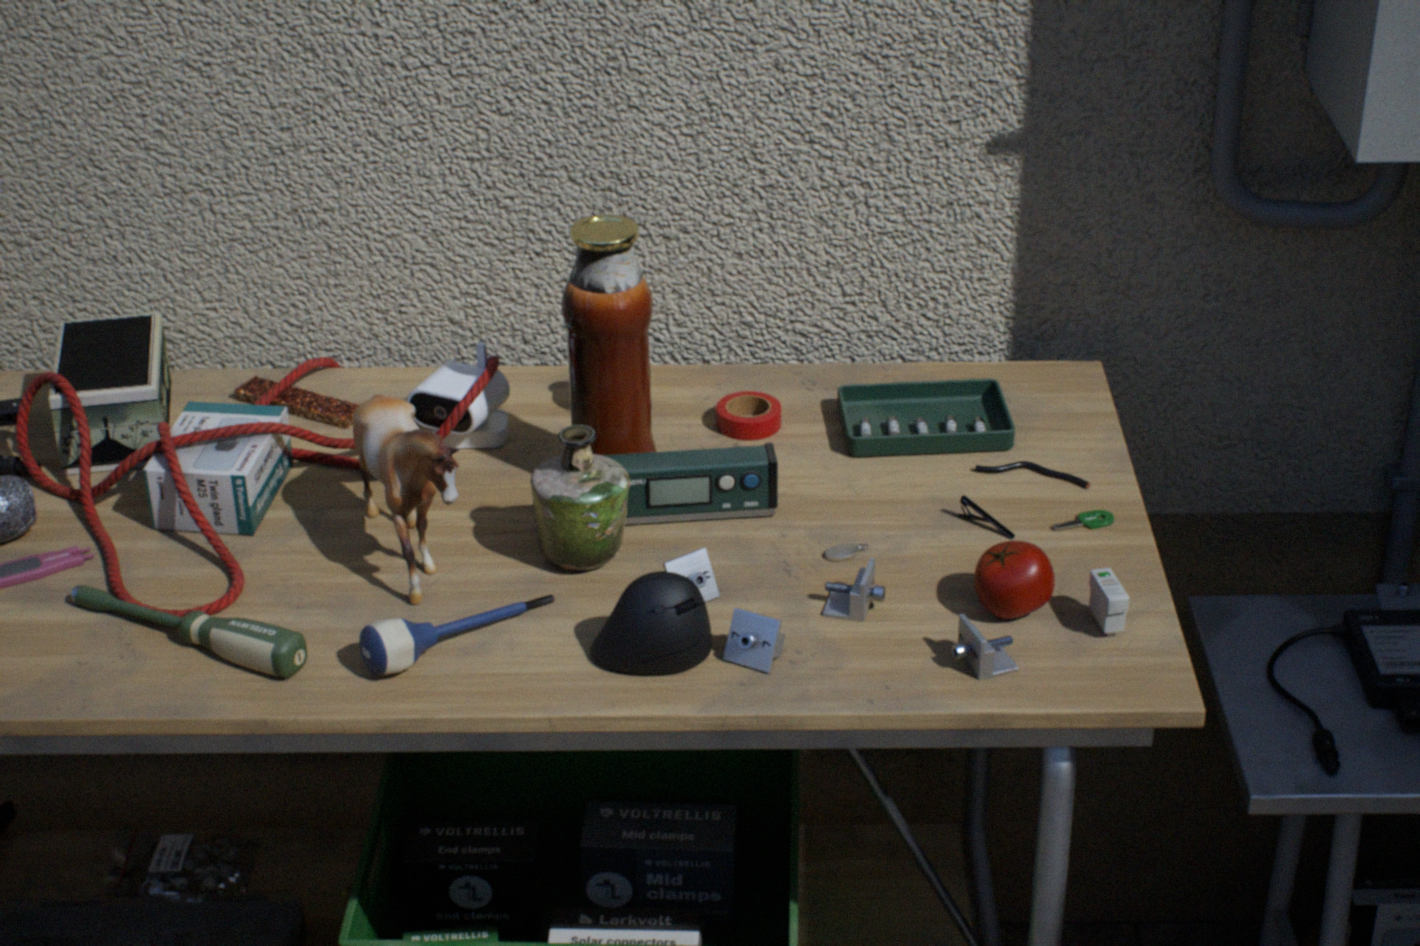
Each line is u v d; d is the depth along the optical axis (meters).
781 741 1.782
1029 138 2.132
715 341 2.244
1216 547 2.363
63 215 2.178
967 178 2.153
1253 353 2.247
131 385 2.019
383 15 2.074
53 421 2.016
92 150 2.144
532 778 2.307
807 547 1.928
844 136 2.132
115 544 1.947
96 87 2.112
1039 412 2.119
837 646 1.804
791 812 2.179
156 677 1.781
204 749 1.789
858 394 2.128
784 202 2.167
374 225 2.182
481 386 2.012
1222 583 2.386
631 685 1.763
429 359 2.256
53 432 2.113
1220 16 2.070
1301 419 2.285
